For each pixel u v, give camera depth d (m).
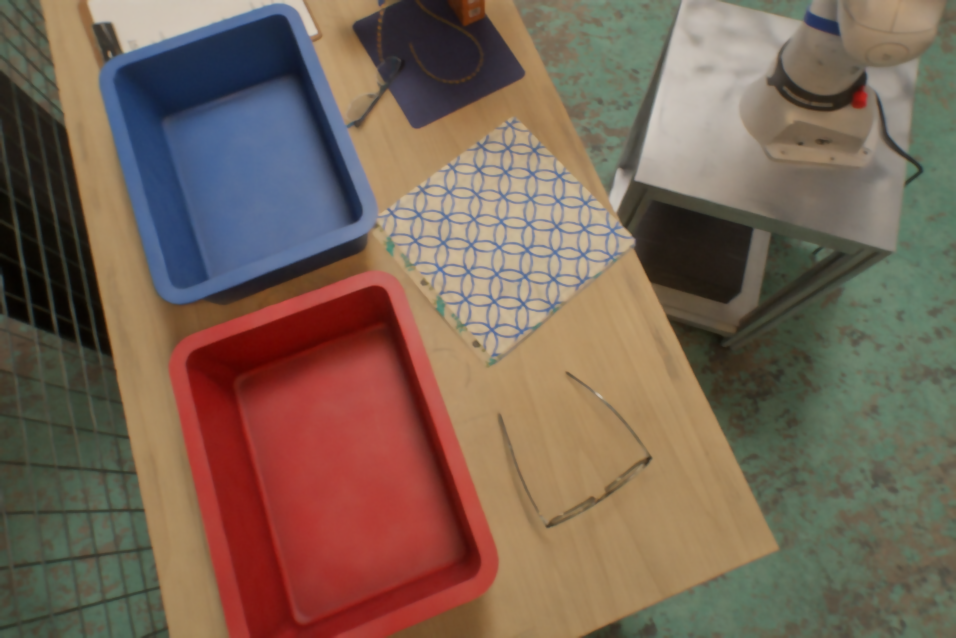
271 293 0.919
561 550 0.812
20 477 1.701
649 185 1.129
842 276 1.218
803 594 1.606
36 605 1.606
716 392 1.763
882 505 1.671
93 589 1.616
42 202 1.043
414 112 1.008
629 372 0.882
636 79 2.076
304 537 0.814
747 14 1.238
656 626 1.585
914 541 1.643
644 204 1.195
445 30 1.056
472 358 0.888
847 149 1.122
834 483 1.688
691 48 1.214
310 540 0.813
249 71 0.993
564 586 0.799
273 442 0.851
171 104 0.987
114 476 1.701
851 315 1.829
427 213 0.952
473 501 0.718
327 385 0.874
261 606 0.725
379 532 0.816
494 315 0.903
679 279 1.630
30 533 1.658
